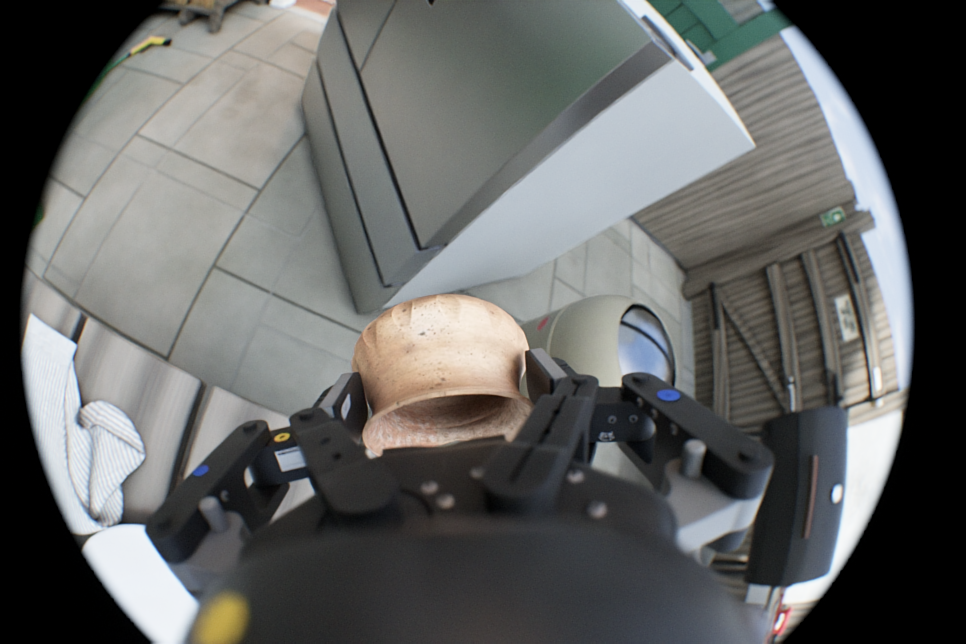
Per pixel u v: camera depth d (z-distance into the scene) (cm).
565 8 30.5
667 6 83.7
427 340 13.5
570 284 165.0
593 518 5.4
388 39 59.1
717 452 6.1
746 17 76.7
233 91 100.3
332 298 105.4
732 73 107.2
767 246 183.3
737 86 111.8
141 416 20.6
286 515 6.1
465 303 14.2
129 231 74.0
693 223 200.4
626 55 28.0
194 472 7.2
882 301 96.7
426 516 6.0
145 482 19.3
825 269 138.7
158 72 81.8
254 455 8.8
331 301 105.0
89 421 17.1
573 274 168.2
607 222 103.3
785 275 165.1
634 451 9.8
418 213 66.2
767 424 103.9
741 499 5.4
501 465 6.0
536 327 85.4
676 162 65.5
